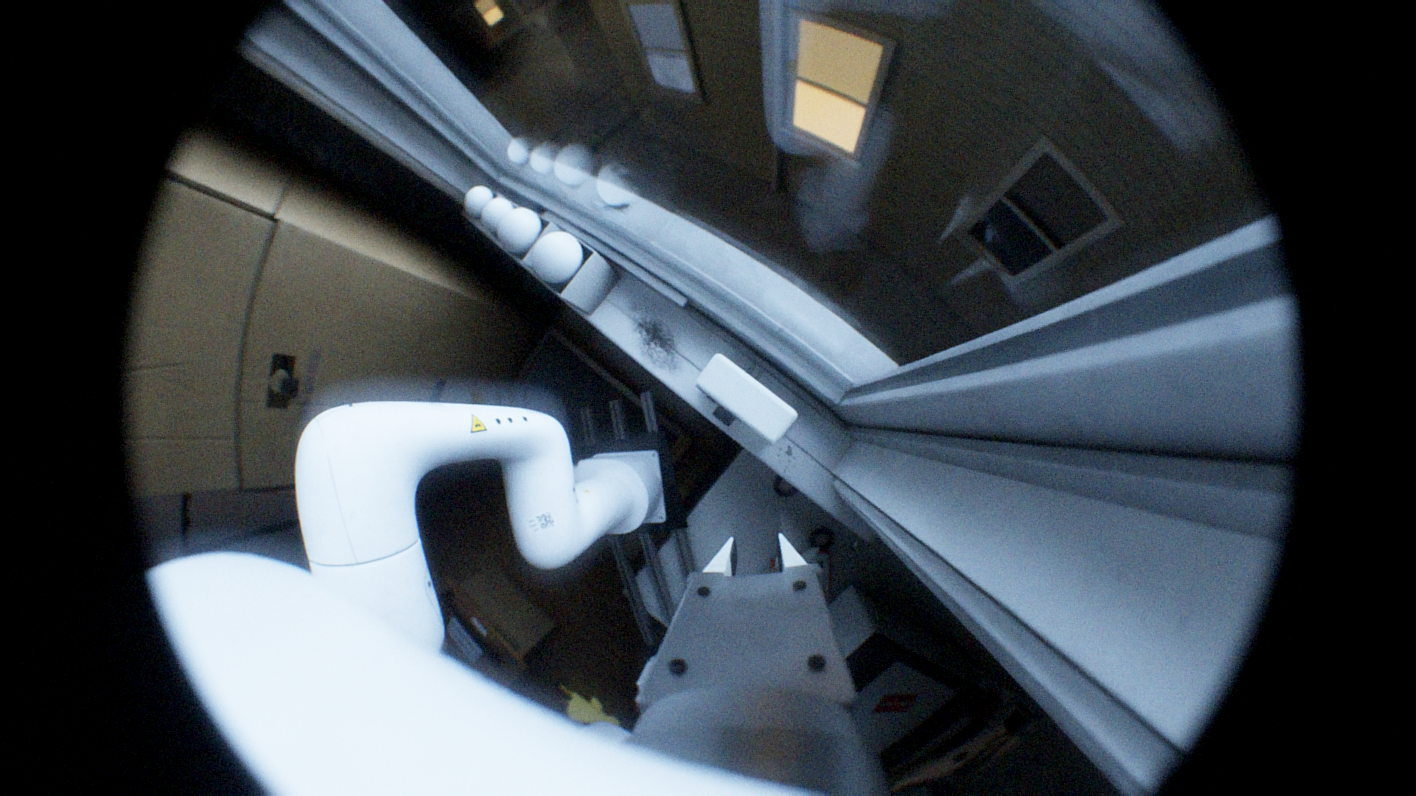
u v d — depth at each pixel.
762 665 0.076
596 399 0.733
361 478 0.090
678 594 0.536
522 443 0.240
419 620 0.098
